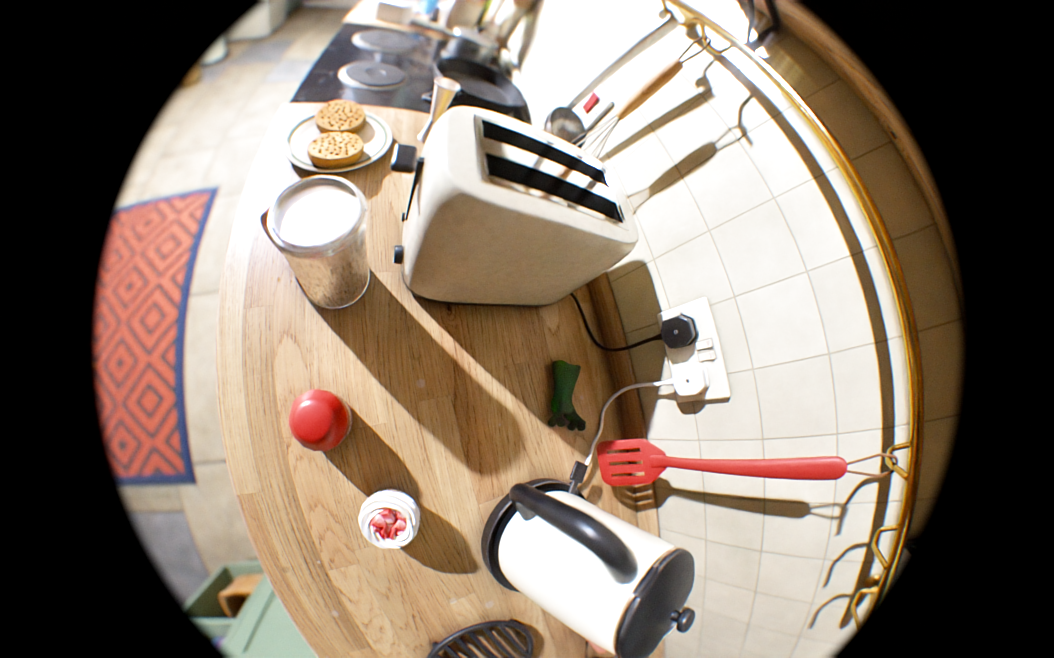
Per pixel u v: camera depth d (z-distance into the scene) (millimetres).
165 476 344
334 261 173
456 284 272
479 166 169
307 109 247
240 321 184
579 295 469
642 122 316
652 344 389
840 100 82
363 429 243
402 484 250
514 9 498
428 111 390
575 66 387
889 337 110
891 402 107
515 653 237
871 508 105
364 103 314
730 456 284
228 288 178
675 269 336
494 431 325
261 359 194
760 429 248
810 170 150
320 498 197
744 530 251
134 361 329
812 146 136
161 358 435
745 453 265
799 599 145
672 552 160
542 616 280
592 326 468
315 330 235
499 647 218
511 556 233
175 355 486
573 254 248
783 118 150
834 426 165
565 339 426
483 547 265
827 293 169
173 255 490
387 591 198
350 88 300
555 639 274
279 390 200
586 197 253
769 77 117
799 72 103
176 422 443
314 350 231
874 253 113
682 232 315
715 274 286
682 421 352
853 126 85
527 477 333
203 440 515
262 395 188
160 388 414
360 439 239
